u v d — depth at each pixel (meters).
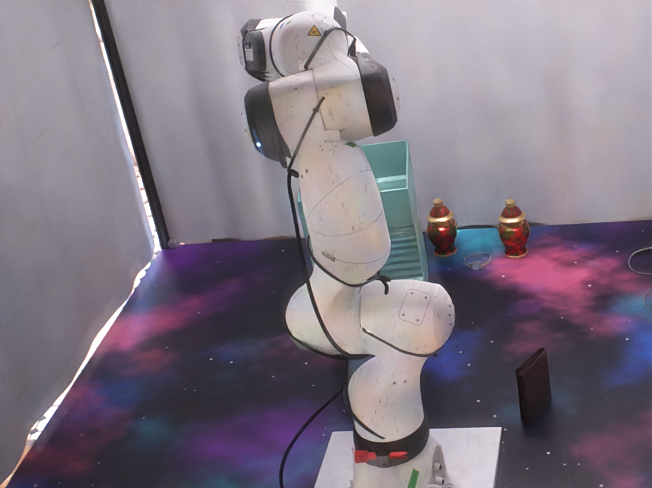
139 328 2.520
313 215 1.638
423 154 2.654
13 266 2.192
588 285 2.457
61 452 2.176
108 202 2.574
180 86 2.650
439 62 2.548
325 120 1.633
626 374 2.178
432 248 2.669
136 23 2.575
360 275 1.685
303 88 1.632
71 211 2.426
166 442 2.164
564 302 2.412
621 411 2.087
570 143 2.612
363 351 1.775
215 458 2.107
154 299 2.618
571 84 2.544
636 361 2.209
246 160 2.707
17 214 2.203
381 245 1.686
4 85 2.189
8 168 2.183
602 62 2.501
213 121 2.672
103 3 2.543
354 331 1.749
